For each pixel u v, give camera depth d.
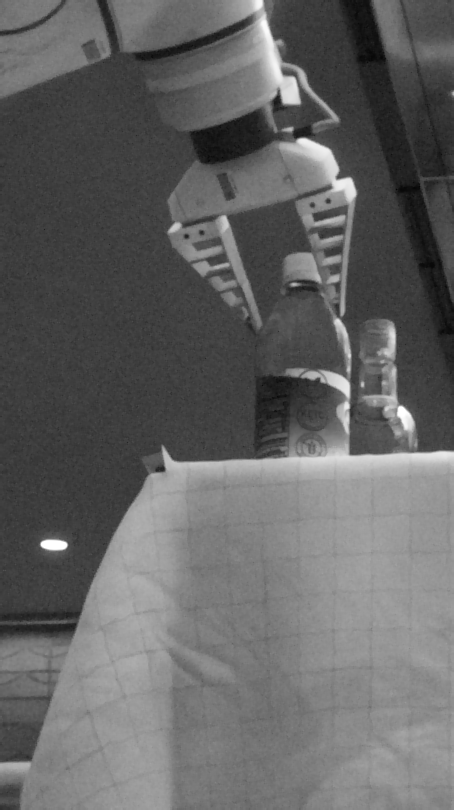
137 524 1.467
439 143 4.073
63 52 1.580
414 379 6.113
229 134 1.631
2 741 8.520
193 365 6.059
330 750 1.398
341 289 1.683
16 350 5.991
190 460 6.798
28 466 6.892
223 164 1.654
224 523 1.471
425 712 1.393
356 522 1.448
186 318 5.751
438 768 1.379
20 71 1.579
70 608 8.436
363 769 1.385
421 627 1.414
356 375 6.096
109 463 6.844
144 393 6.270
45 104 4.684
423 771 1.379
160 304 5.670
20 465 6.885
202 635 1.462
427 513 1.441
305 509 1.459
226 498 1.475
